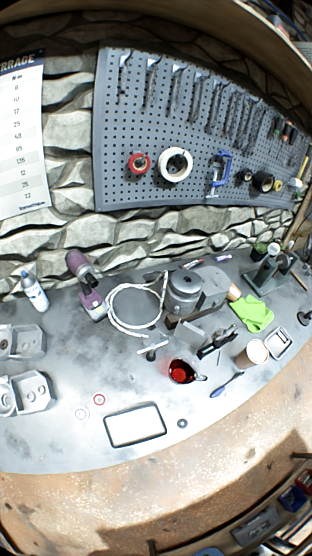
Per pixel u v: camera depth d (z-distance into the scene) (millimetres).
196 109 345
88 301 583
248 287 822
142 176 491
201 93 303
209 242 902
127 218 606
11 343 433
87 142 359
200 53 209
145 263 816
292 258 815
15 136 241
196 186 595
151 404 423
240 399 452
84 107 278
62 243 555
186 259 910
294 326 675
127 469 716
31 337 502
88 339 551
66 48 110
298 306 769
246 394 464
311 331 658
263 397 1162
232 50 192
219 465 757
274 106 382
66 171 394
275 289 827
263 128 465
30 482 403
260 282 779
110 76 222
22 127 234
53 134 297
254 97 348
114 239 647
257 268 943
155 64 220
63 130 303
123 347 552
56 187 413
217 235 887
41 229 479
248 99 352
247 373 519
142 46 164
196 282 542
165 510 462
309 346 1535
